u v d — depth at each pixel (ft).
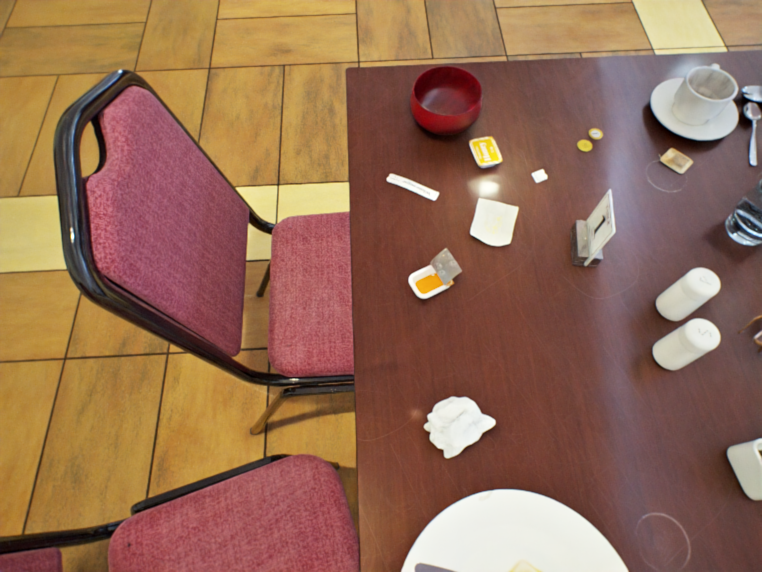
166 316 2.475
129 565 2.668
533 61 3.065
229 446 4.430
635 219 2.542
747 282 2.376
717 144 2.758
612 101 2.910
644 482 1.984
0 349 4.856
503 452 2.039
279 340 3.247
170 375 4.725
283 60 6.645
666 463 2.015
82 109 2.095
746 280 2.381
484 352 2.231
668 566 1.853
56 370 4.757
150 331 2.358
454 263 2.262
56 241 5.404
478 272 2.412
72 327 4.961
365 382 2.174
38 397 4.641
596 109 2.883
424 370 2.196
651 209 2.568
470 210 2.575
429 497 1.966
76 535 2.730
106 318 4.994
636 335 2.261
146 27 6.967
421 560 1.808
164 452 4.412
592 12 7.031
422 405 2.128
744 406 2.114
